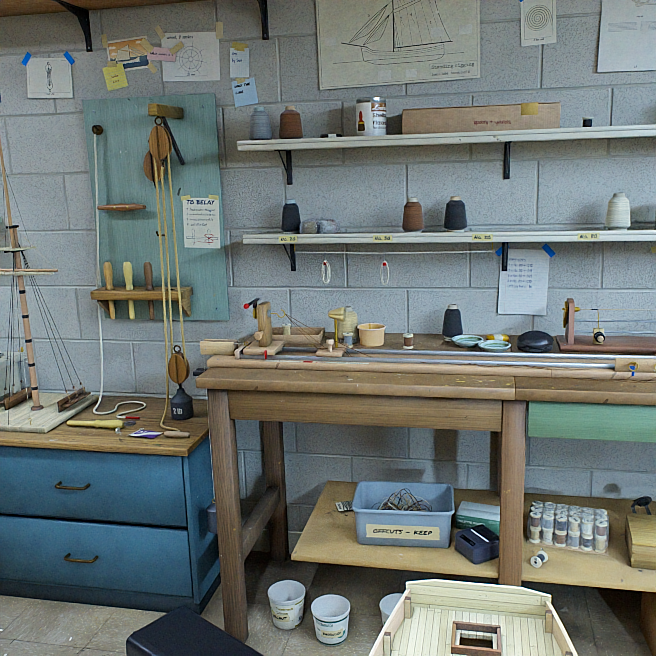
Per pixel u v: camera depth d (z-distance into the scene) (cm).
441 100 225.8
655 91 212.9
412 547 213.6
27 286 271.8
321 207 241.4
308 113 235.3
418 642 59.0
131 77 244.9
